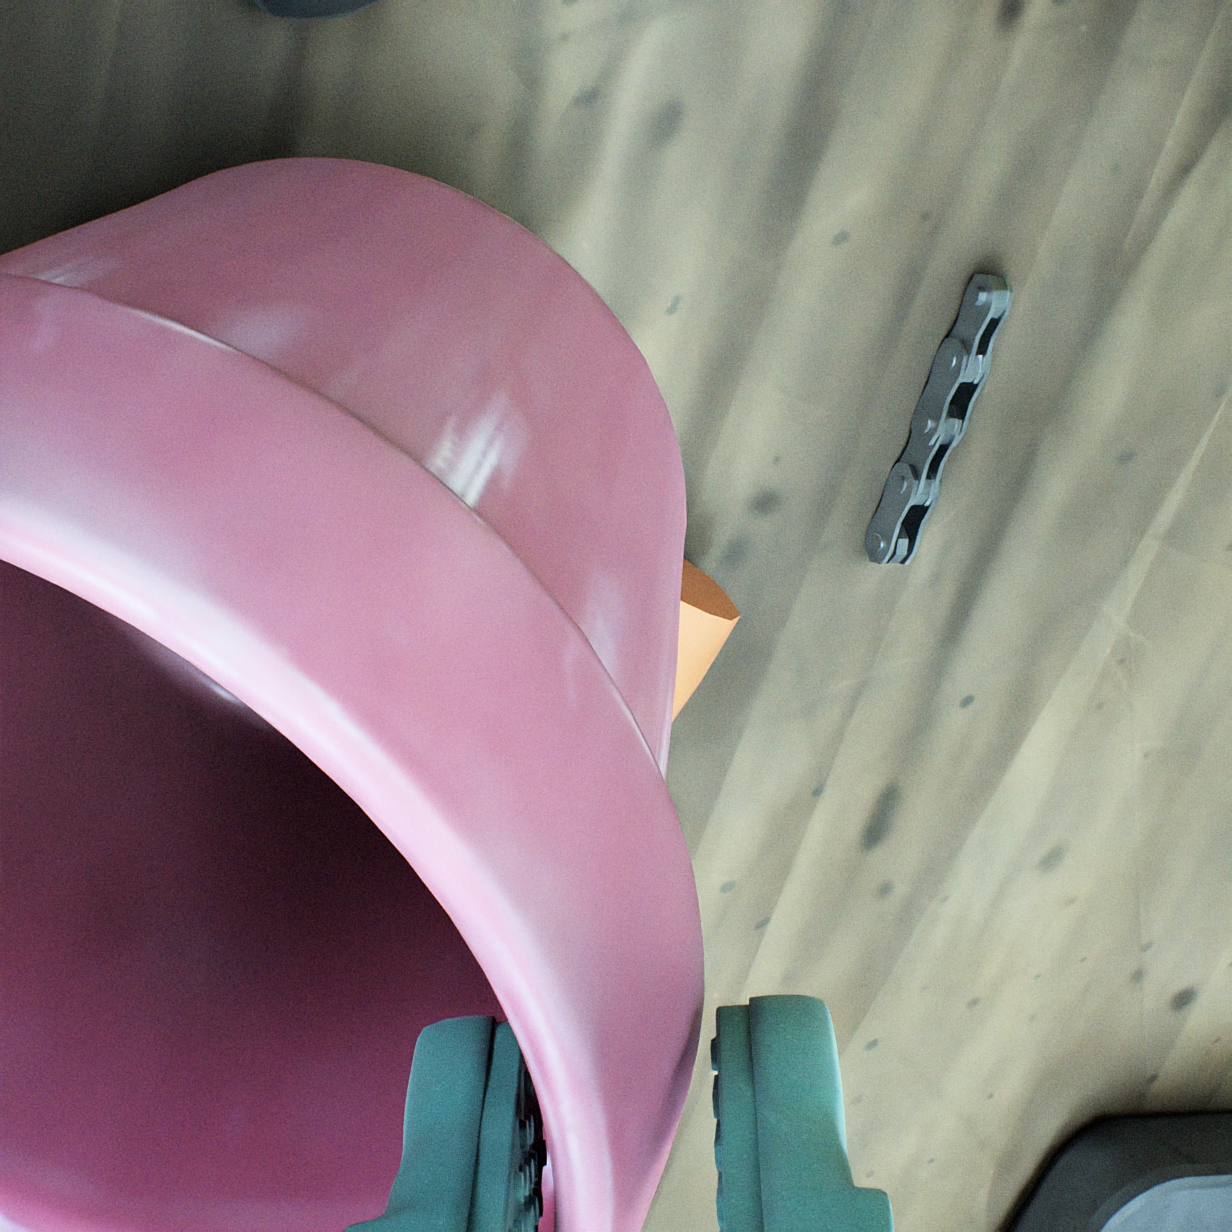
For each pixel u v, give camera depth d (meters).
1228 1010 0.588
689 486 0.413
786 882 0.487
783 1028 0.227
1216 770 0.527
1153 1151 0.578
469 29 0.344
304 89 0.338
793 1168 0.206
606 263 0.378
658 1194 0.533
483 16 0.343
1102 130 0.404
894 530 0.430
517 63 0.350
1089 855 0.526
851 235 0.395
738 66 0.367
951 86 0.386
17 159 0.327
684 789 0.458
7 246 0.334
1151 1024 0.577
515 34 0.347
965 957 0.529
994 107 0.392
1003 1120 0.574
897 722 0.472
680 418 0.403
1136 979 0.562
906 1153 0.565
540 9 0.347
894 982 0.523
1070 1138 0.592
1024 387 0.432
